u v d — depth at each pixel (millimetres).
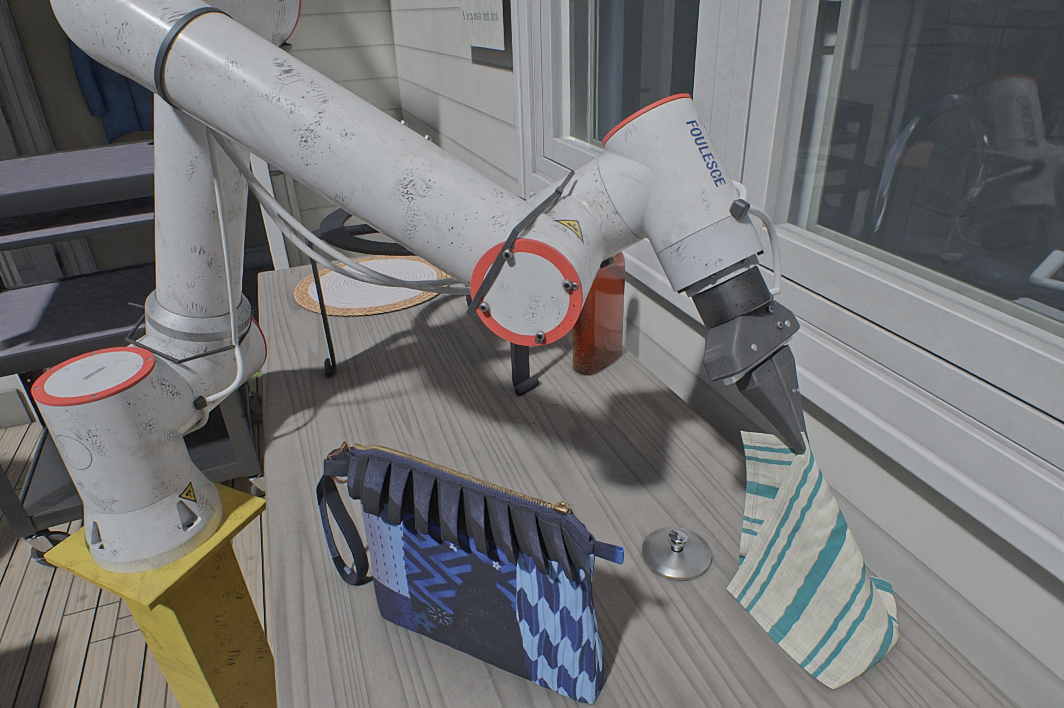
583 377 939
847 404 618
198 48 428
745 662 529
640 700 503
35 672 1517
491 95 1468
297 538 668
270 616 1667
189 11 433
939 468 532
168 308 713
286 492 733
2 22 2918
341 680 524
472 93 1601
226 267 656
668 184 491
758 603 565
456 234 445
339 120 437
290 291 1253
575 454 782
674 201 492
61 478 1875
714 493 713
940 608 579
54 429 624
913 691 498
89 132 3320
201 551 720
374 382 942
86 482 652
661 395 892
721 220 489
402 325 1106
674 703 499
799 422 526
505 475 751
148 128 3312
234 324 721
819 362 652
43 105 3190
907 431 565
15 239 1405
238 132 448
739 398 813
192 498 723
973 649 552
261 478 1972
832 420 666
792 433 518
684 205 490
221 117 444
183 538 708
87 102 3153
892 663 521
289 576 623
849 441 649
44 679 1500
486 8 1309
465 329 1086
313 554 648
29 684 1488
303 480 751
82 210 1596
